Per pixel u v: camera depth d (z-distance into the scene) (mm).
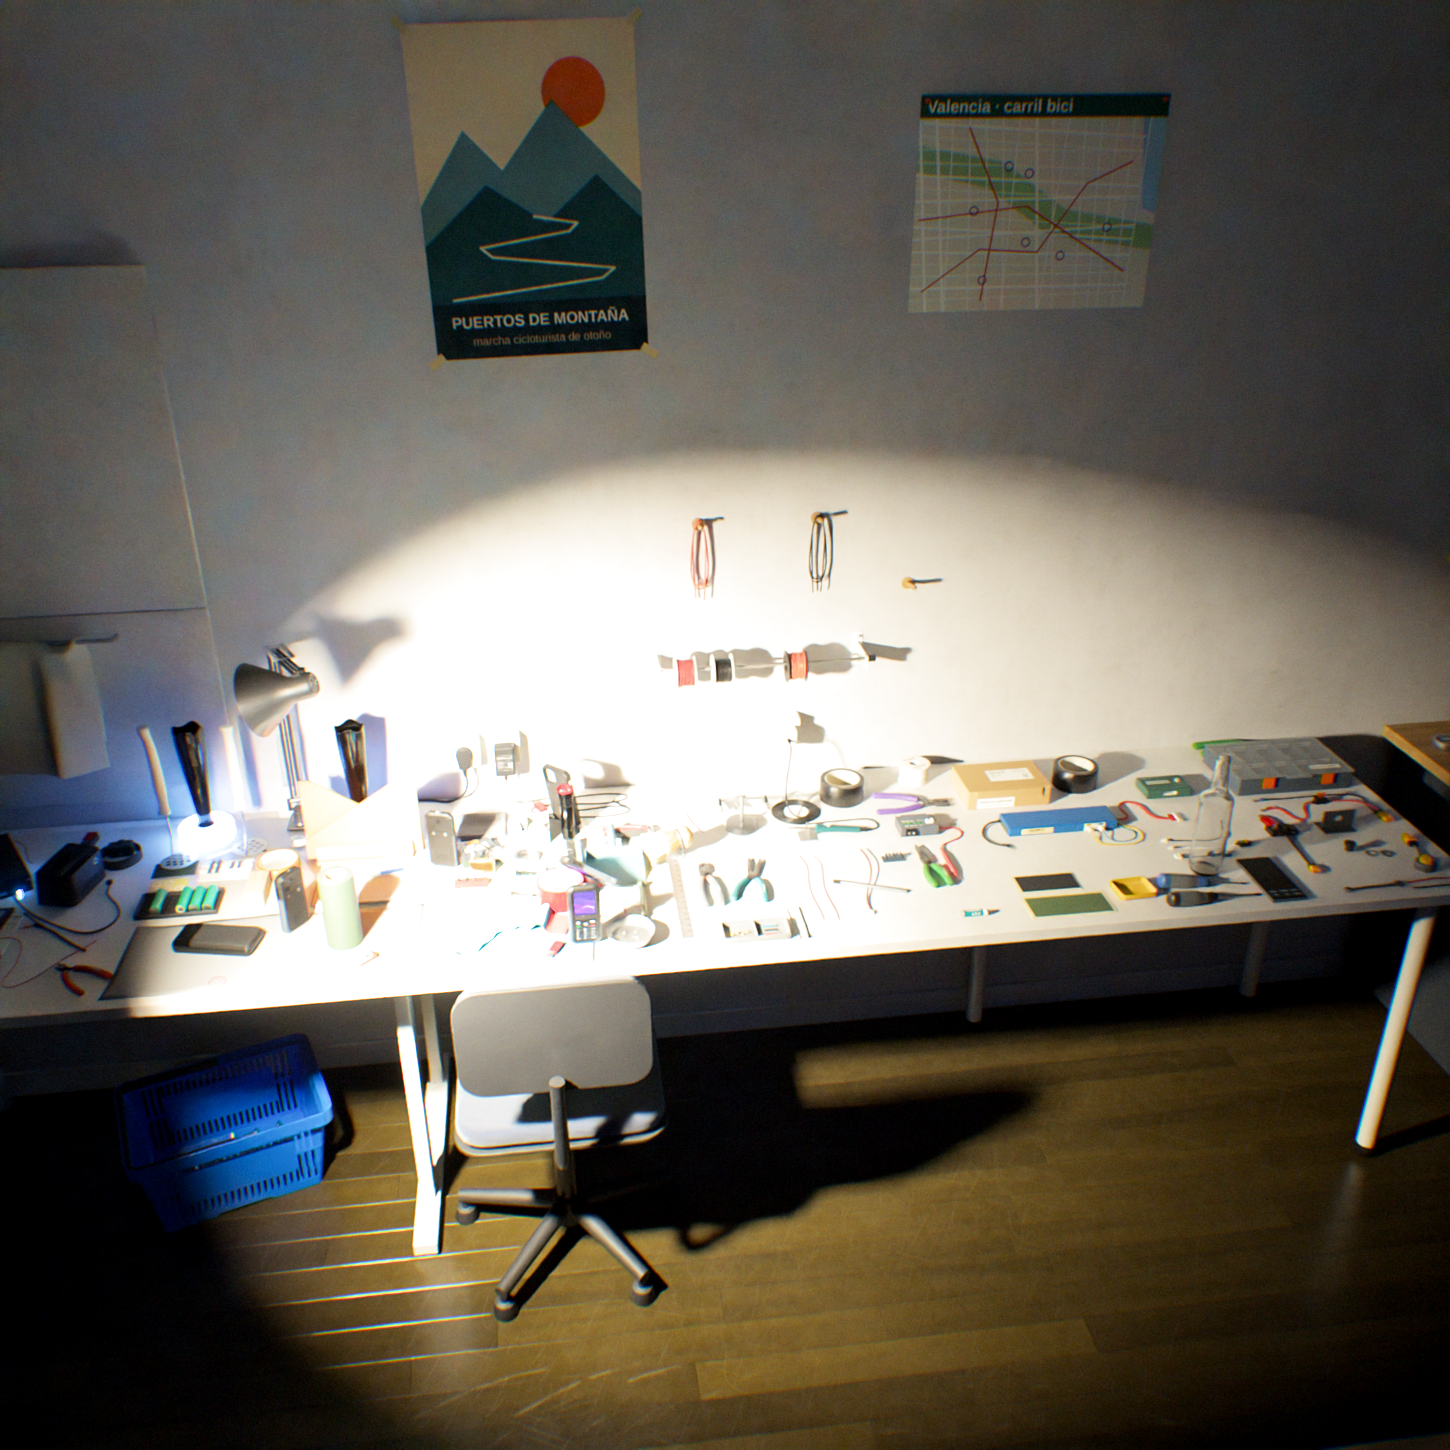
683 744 3106
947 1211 2921
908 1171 3028
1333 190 2738
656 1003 3418
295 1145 3109
